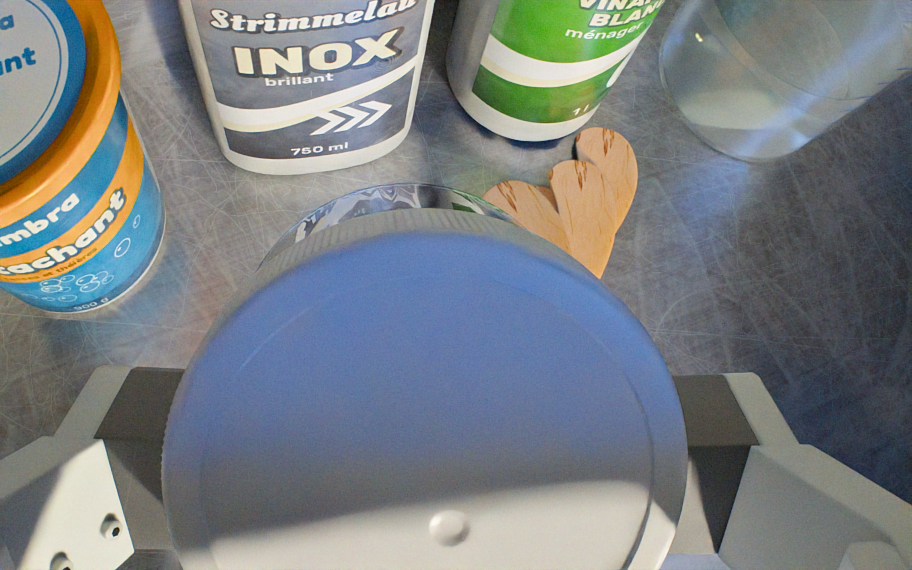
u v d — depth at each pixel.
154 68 0.369
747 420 0.091
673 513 0.083
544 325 0.077
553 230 0.355
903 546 0.070
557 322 0.077
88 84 0.226
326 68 0.277
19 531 0.076
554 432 0.080
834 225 0.399
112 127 0.245
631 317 0.077
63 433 0.085
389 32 0.268
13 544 0.075
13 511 0.075
